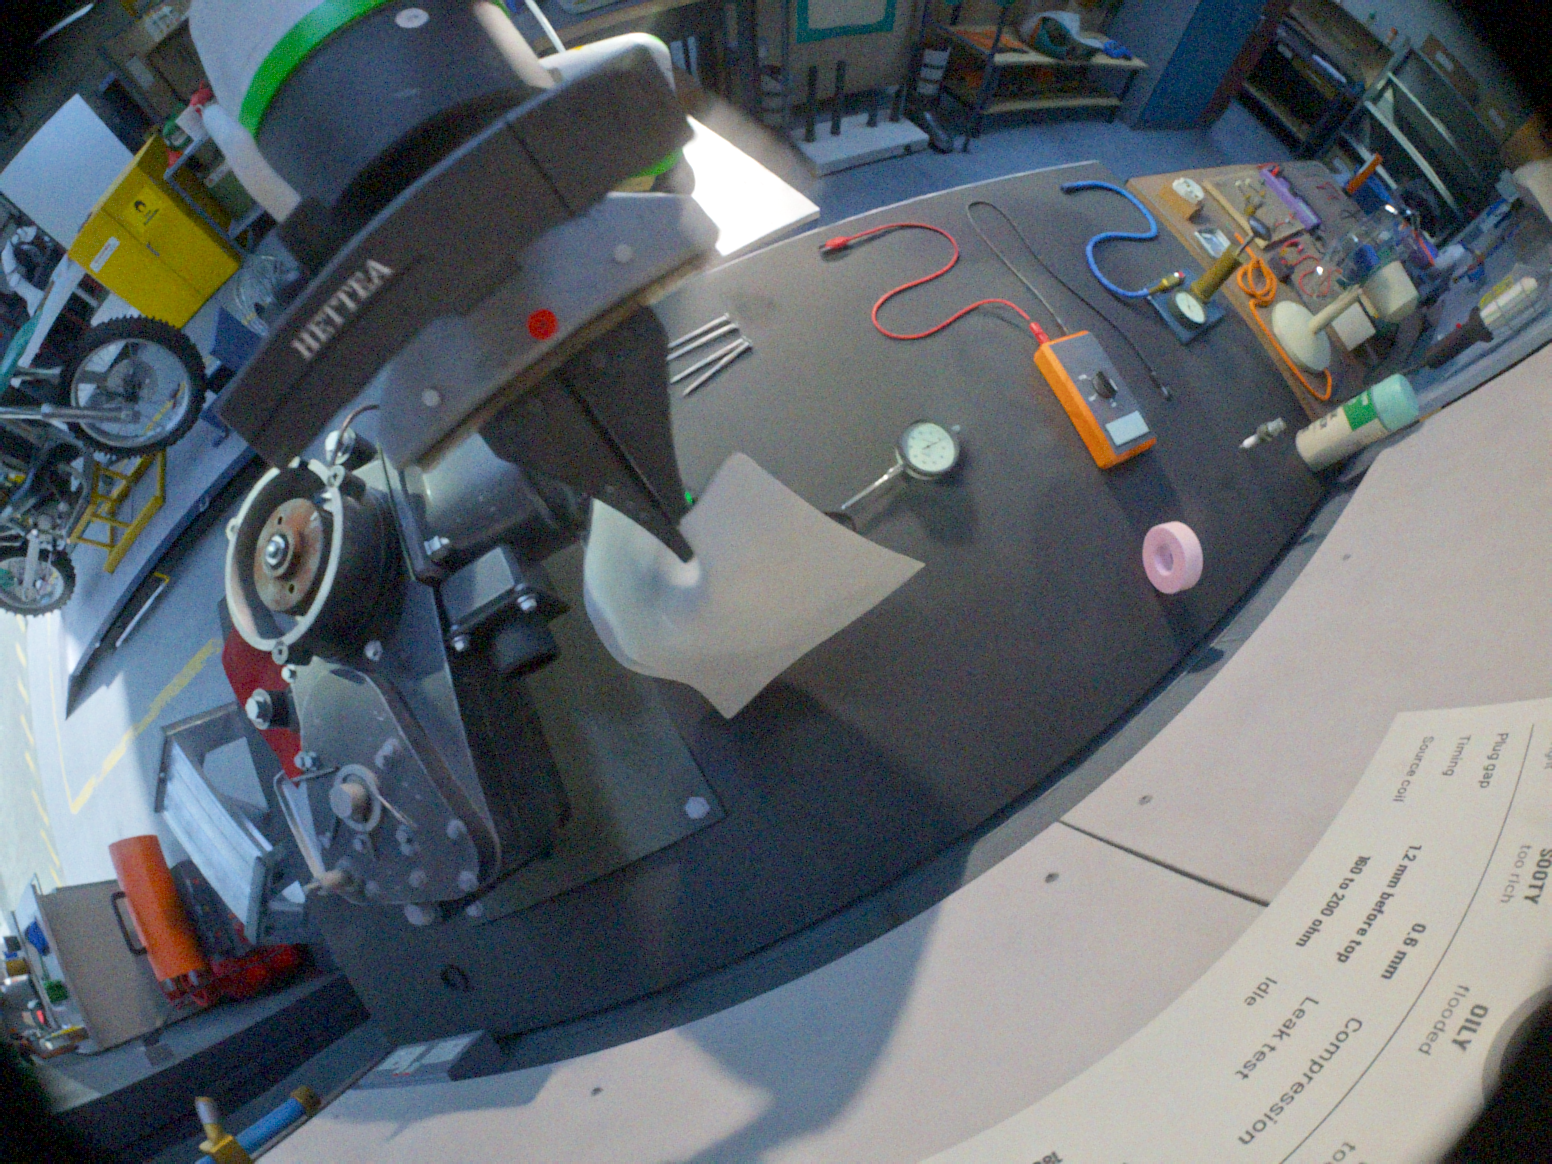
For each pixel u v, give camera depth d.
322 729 0.260
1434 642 0.139
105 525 1.305
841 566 0.278
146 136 0.995
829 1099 0.171
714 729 0.460
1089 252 0.564
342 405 0.095
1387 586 0.216
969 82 1.668
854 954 0.304
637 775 0.446
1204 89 1.579
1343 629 0.234
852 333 0.541
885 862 0.432
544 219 0.088
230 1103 0.355
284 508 0.262
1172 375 0.533
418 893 0.240
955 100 1.881
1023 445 0.512
